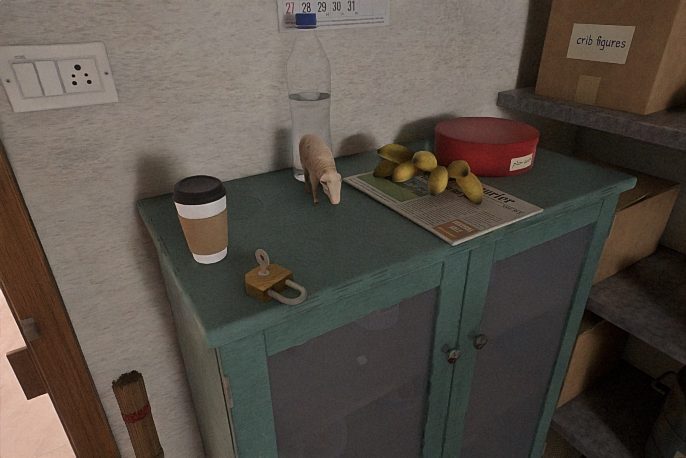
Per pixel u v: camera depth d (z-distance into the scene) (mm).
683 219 1241
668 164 1238
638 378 1426
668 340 959
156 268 867
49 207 730
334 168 708
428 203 751
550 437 1433
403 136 1060
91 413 910
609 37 952
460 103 1113
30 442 1762
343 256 619
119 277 836
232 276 579
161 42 719
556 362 1055
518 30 1117
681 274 1171
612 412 1315
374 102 978
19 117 663
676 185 1159
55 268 772
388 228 688
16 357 865
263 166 900
